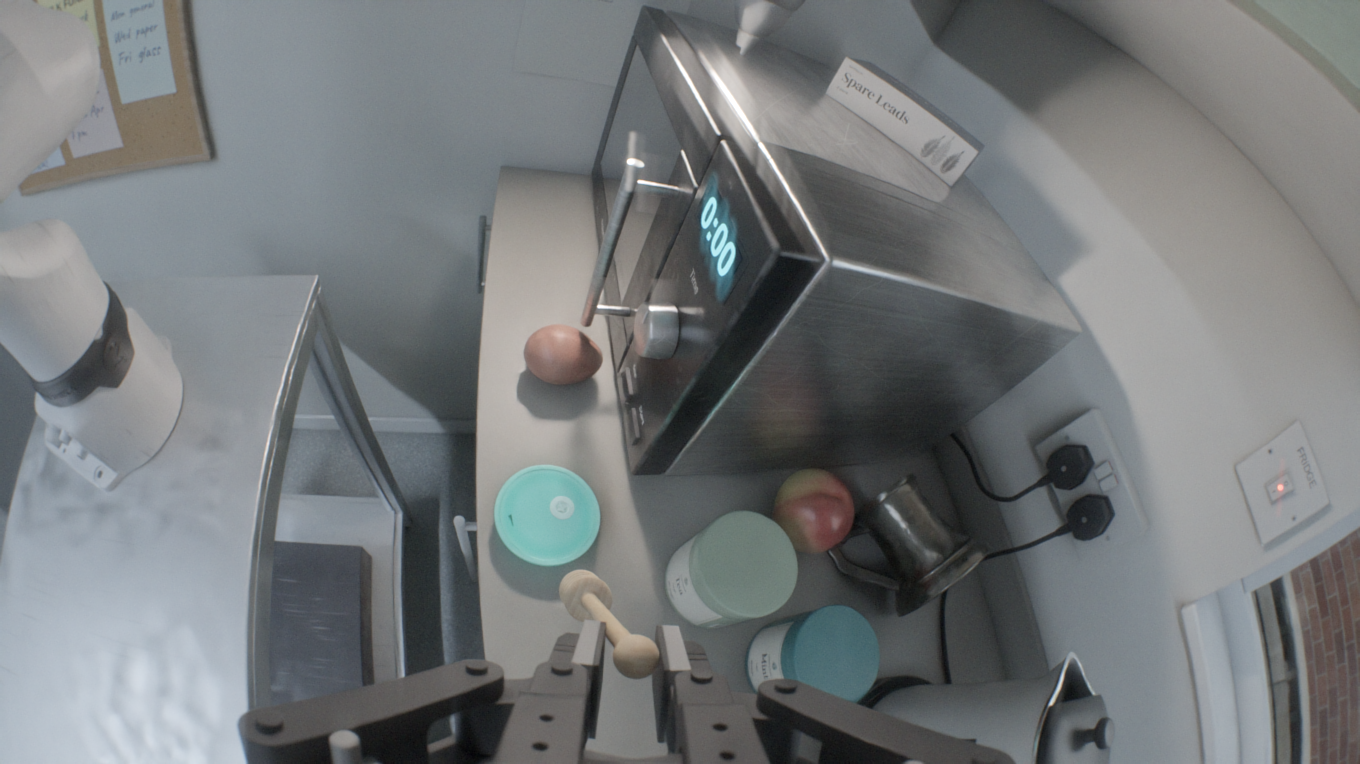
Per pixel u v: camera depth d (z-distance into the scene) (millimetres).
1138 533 308
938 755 57
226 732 201
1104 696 314
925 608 465
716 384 317
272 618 692
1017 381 422
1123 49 279
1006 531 491
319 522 923
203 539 275
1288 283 168
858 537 491
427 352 1017
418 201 689
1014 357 370
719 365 298
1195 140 239
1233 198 213
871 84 404
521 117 611
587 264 588
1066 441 403
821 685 304
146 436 272
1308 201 111
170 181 466
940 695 307
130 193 436
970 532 536
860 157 346
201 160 459
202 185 505
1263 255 192
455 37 480
